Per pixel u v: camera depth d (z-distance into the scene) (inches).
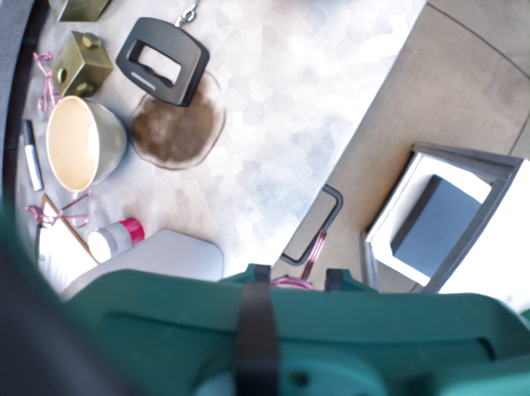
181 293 4.38
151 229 13.75
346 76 9.13
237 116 10.81
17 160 17.31
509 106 30.73
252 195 11.46
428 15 31.50
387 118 37.89
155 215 13.42
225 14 9.82
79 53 10.25
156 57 11.25
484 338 2.93
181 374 2.60
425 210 30.45
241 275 5.94
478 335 3.01
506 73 29.54
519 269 11.91
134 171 13.19
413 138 37.34
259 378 2.20
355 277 45.71
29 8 11.05
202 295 4.37
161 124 11.98
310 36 9.12
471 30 29.80
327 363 2.25
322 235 8.57
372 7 8.12
